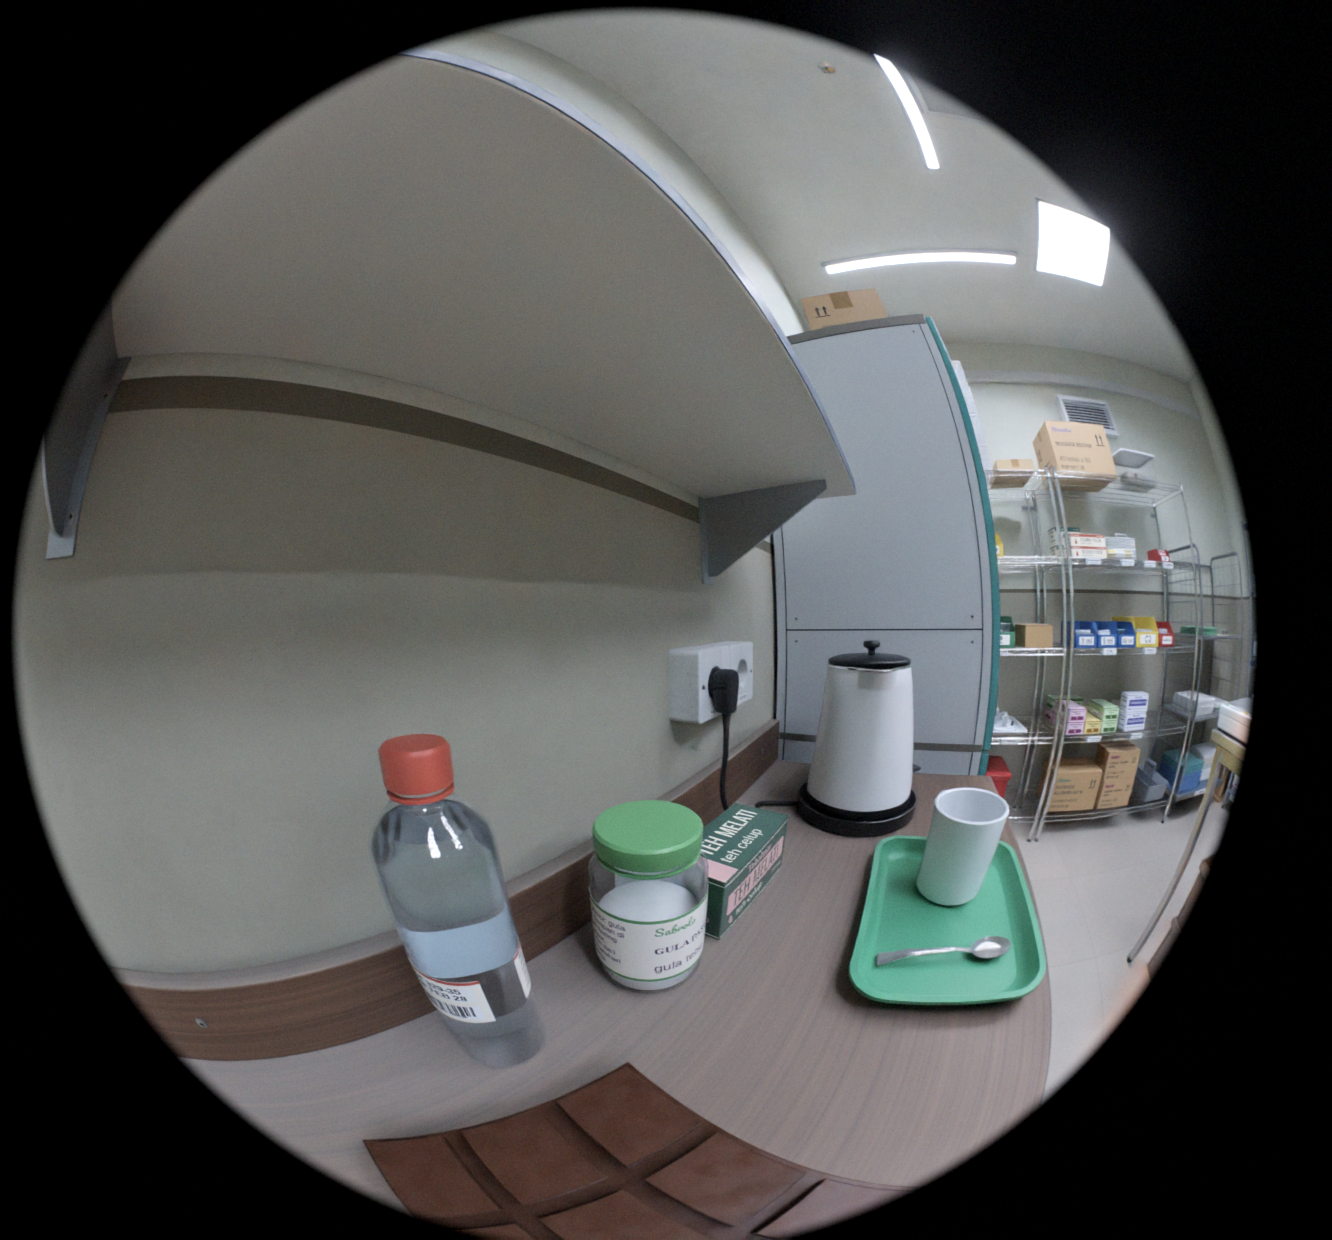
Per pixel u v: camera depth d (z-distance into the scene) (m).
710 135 0.541
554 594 0.310
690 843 0.215
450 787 0.151
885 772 0.395
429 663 0.226
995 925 0.166
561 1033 0.164
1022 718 1.471
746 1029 0.161
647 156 0.438
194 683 0.106
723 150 0.618
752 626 0.651
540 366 0.207
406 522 0.210
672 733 0.449
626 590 0.382
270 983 0.080
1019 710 1.488
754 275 0.945
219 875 0.094
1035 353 1.062
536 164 0.061
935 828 0.256
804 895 0.307
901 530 0.574
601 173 0.070
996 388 1.363
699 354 0.199
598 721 0.350
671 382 0.234
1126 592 0.917
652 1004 0.196
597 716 0.349
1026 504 1.394
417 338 0.155
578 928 0.283
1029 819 1.237
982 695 0.488
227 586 0.123
